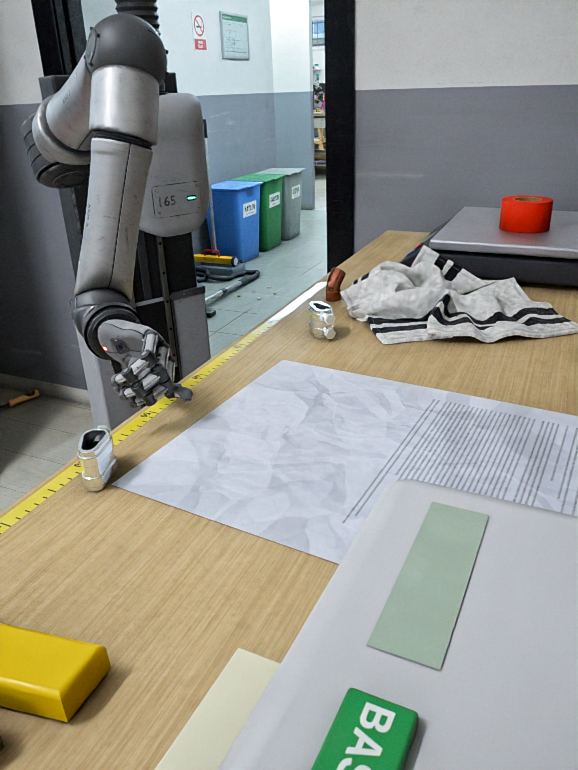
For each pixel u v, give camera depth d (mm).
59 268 2410
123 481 530
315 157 9837
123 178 680
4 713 331
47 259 2417
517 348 768
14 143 2248
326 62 1677
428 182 1713
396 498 226
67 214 1144
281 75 6294
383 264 931
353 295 909
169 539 460
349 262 1173
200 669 355
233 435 595
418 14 1552
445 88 1597
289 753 139
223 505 495
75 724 325
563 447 556
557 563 191
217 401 664
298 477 527
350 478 523
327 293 959
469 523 210
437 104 1621
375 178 1768
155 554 446
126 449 580
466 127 1616
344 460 549
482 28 1507
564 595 179
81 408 2629
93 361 1232
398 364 736
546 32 1457
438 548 199
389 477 523
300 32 6044
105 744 314
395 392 667
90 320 665
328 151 1776
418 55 1591
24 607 402
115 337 632
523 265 977
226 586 414
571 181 1567
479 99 1576
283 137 6557
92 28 673
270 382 701
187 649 368
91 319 664
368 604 179
